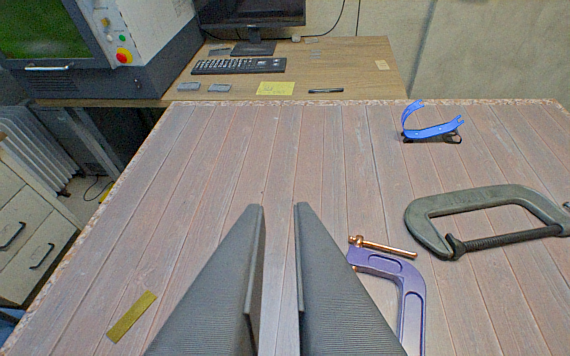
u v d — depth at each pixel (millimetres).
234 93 1156
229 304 60
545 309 507
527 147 794
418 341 470
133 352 502
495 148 799
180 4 1261
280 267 594
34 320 551
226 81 1231
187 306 60
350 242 624
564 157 759
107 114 1718
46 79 1124
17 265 1238
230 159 839
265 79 1221
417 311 502
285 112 990
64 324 542
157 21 1101
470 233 621
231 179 781
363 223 656
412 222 625
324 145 855
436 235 596
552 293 525
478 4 1276
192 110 1037
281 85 1175
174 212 714
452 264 575
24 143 1632
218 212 705
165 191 766
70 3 882
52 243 1374
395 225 647
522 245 594
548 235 606
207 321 57
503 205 666
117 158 1827
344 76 1195
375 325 54
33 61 1050
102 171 1942
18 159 1561
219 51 1457
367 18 1481
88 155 1836
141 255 635
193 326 56
